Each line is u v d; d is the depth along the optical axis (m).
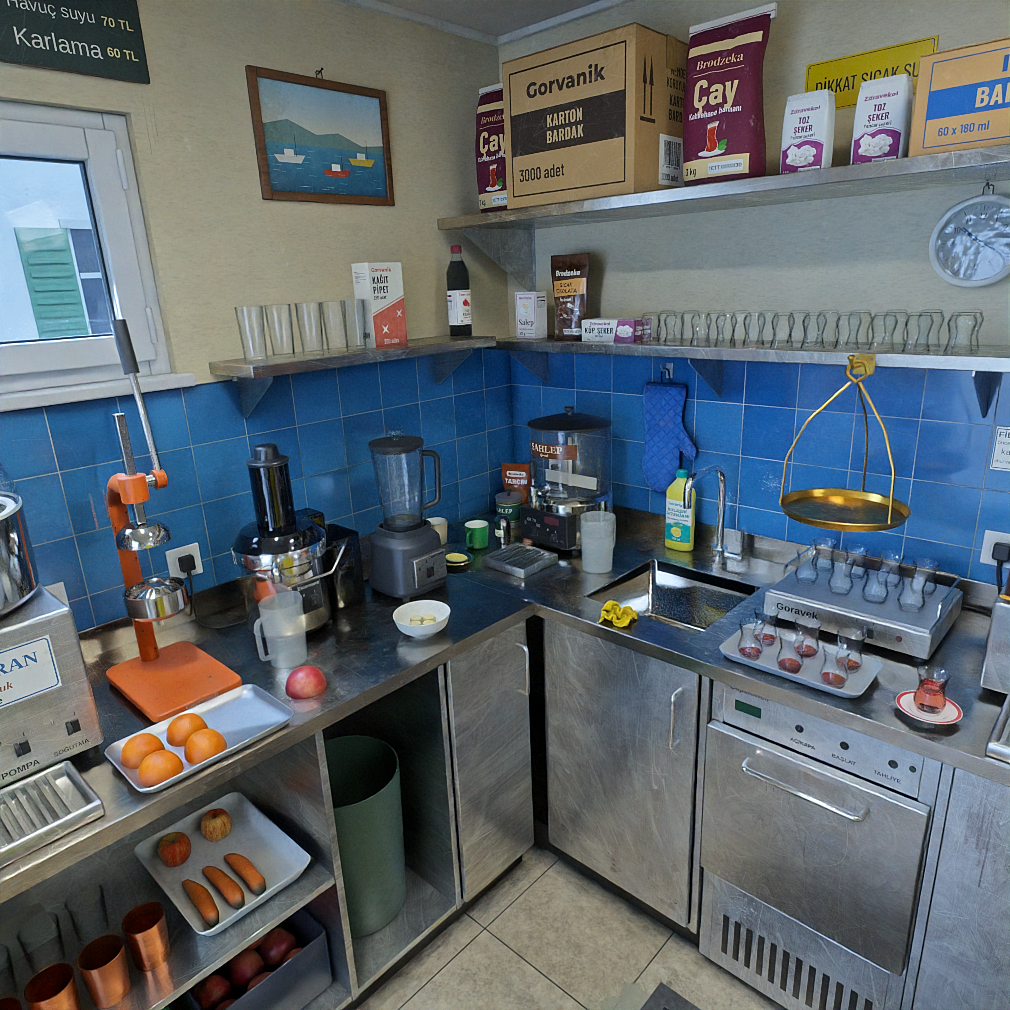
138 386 1.456
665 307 2.128
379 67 2.001
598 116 1.736
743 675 1.506
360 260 2.066
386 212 2.102
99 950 1.347
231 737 1.367
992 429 1.637
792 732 1.510
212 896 1.544
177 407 1.752
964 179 1.457
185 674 1.557
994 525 1.682
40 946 1.447
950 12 1.509
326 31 1.869
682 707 1.652
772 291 1.904
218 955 1.410
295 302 1.941
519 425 2.641
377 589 1.966
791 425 1.951
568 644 1.855
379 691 1.541
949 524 1.747
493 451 2.609
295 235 1.906
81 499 1.631
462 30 2.159
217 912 1.479
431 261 2.256
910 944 1.447
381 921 1.852
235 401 1.858
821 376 1.865
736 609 1.800
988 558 1.706
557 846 2.097
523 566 2.117
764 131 1.656
